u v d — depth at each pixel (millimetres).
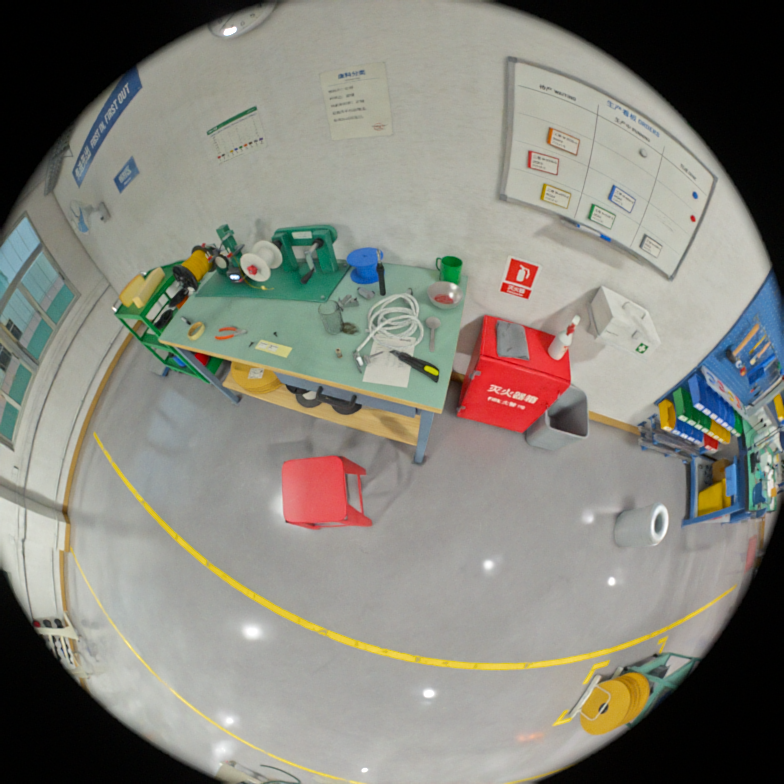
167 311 1259
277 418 1613
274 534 1279
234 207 844
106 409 1891
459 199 644
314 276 977
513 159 436
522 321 1009
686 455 899
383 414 1312
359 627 1005
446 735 475
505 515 1218
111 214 765
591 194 398
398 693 749
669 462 1092
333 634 986
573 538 1075
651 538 672
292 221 897
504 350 952
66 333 1264
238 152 566
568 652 682
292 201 799
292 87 316
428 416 819
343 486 941
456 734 467
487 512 1241
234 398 1653
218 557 1208
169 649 766
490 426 1460
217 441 1576
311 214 849
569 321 883
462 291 807
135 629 772
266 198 793
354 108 407
